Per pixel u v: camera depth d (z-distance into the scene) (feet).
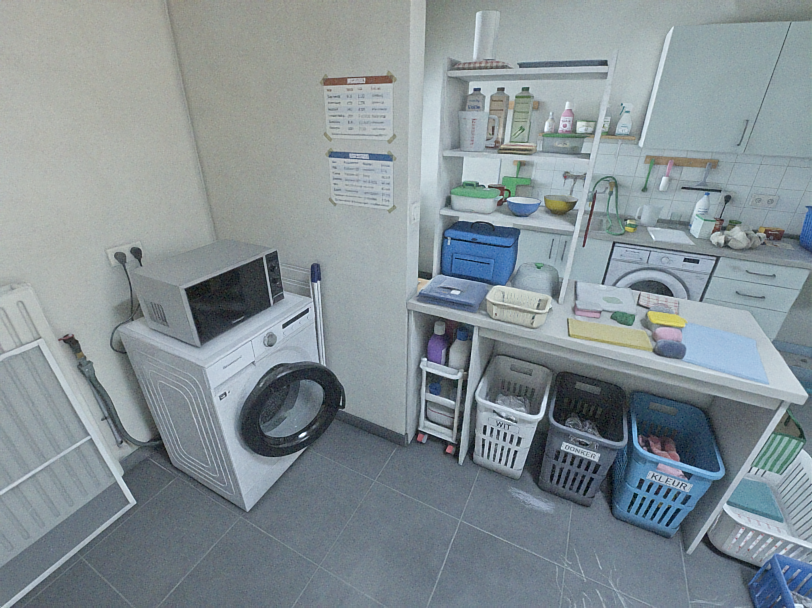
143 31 4.989
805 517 4.885
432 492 5.845
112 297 5.393
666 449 5.301
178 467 6.076
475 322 4.961
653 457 4.639
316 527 5.325
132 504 5.545
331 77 4.482
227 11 4.757
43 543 4.595
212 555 4.950
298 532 5.256
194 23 5.067
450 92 4.992
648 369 4.259
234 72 5.097
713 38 6.883
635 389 5.822
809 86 6.542
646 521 5.194
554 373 6.364
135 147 5.238
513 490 5.877
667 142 7.864
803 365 8.550
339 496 5.771
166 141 5.606
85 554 4.907
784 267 7.158
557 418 6.555
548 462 5.562
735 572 4.741
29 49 4.016
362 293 5.667
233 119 5.443
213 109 5.542
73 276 4.894
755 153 7.272
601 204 9.906
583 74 4.296
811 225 7.515
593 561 4.908
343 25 4.161
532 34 9.089
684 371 3.993
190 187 6.116
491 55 5.019
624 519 5.362
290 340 5.518
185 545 5.059
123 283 5.491
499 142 5.439
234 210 6.226
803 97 6.637
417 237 5.217
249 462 5.261
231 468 5.049
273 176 5.535
